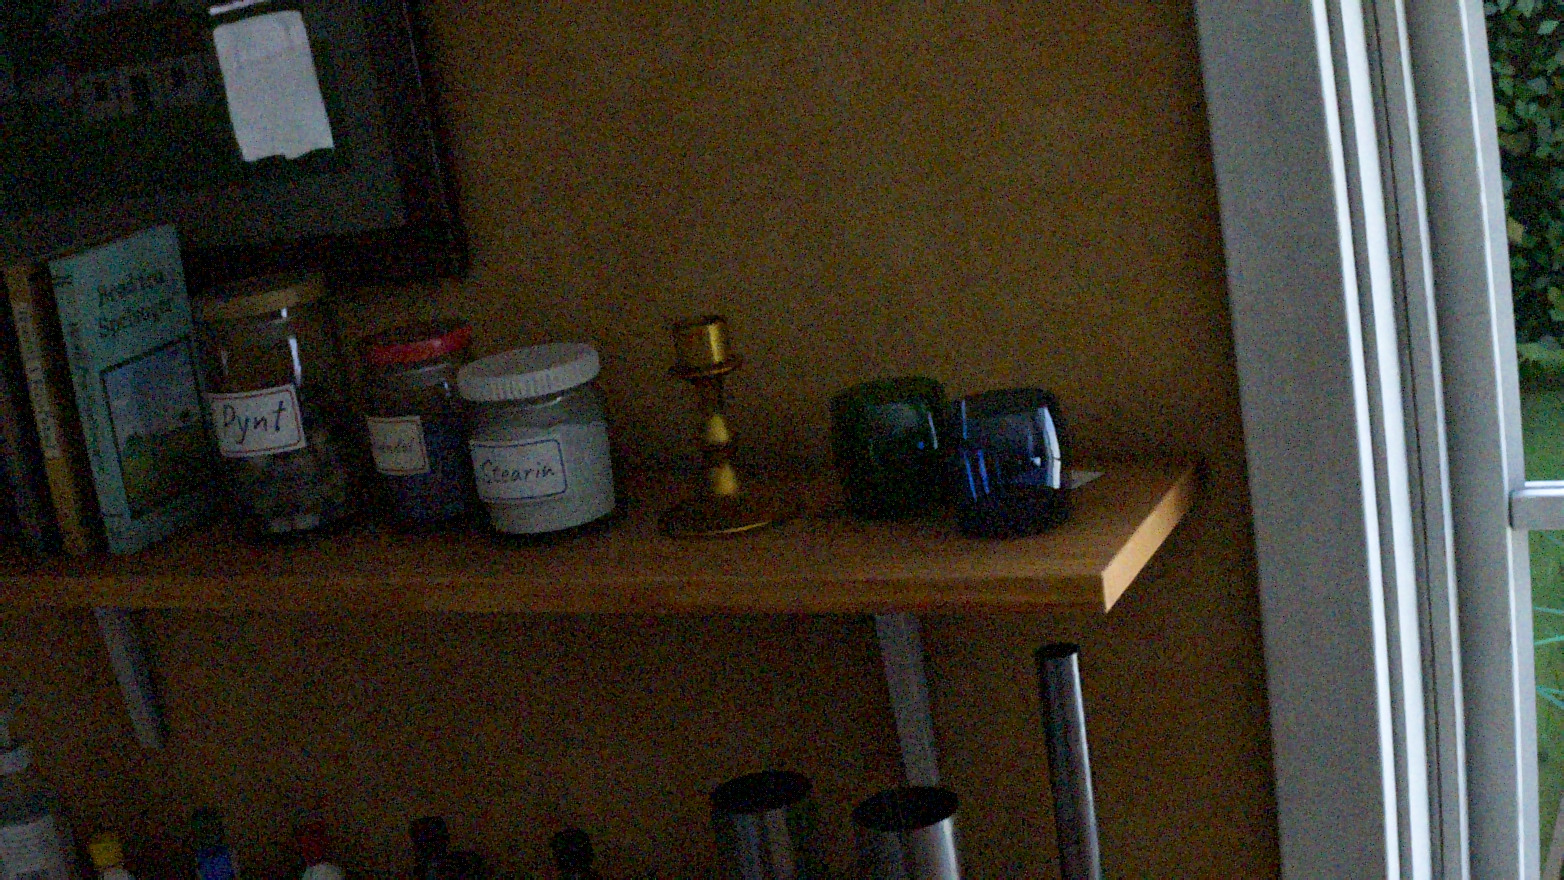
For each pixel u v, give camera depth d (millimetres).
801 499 1240
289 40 1370
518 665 1456
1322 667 1202
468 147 1359
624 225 1331
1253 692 1256
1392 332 1212
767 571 1136
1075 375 1245
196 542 1362
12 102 1478
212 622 1555
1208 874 1300
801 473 1308
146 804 1638
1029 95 1209
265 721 1561
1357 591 1181
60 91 1457
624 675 1424
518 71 1330
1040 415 1261
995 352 1261
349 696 1522
